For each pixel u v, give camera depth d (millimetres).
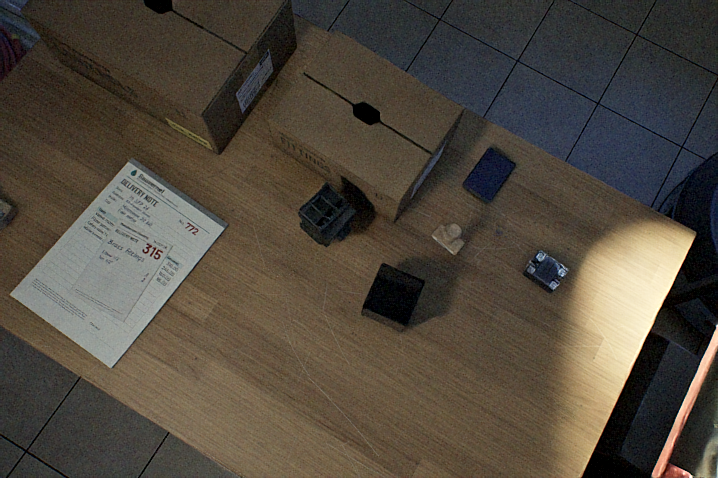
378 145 1027
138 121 1145
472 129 1167
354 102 1046
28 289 1052
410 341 1061
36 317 1048
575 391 1050
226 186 1120
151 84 996
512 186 1140
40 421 1784
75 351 1036
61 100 1150
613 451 1474
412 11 2174
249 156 1136
